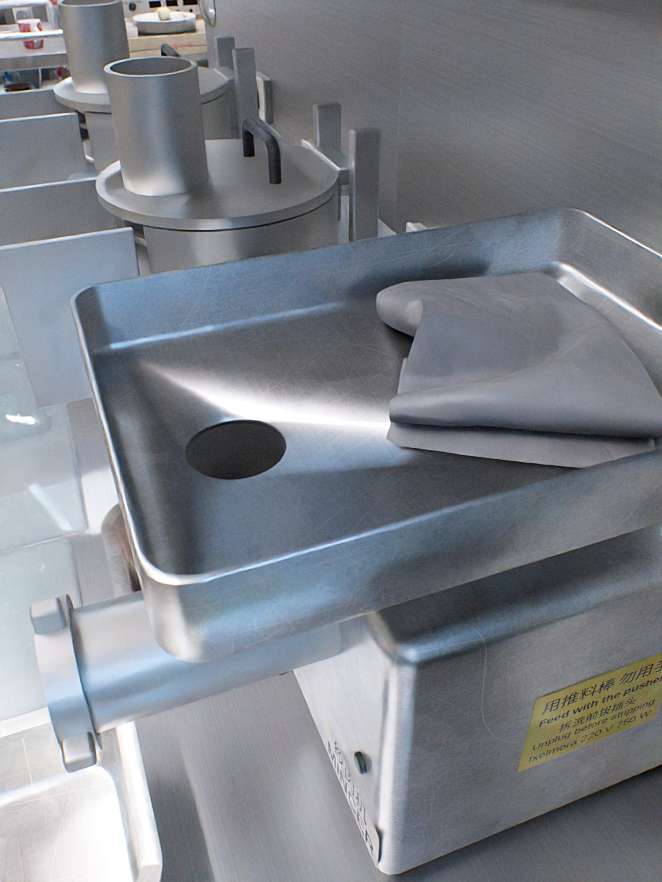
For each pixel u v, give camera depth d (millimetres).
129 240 700
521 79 774
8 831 590
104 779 623
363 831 543
